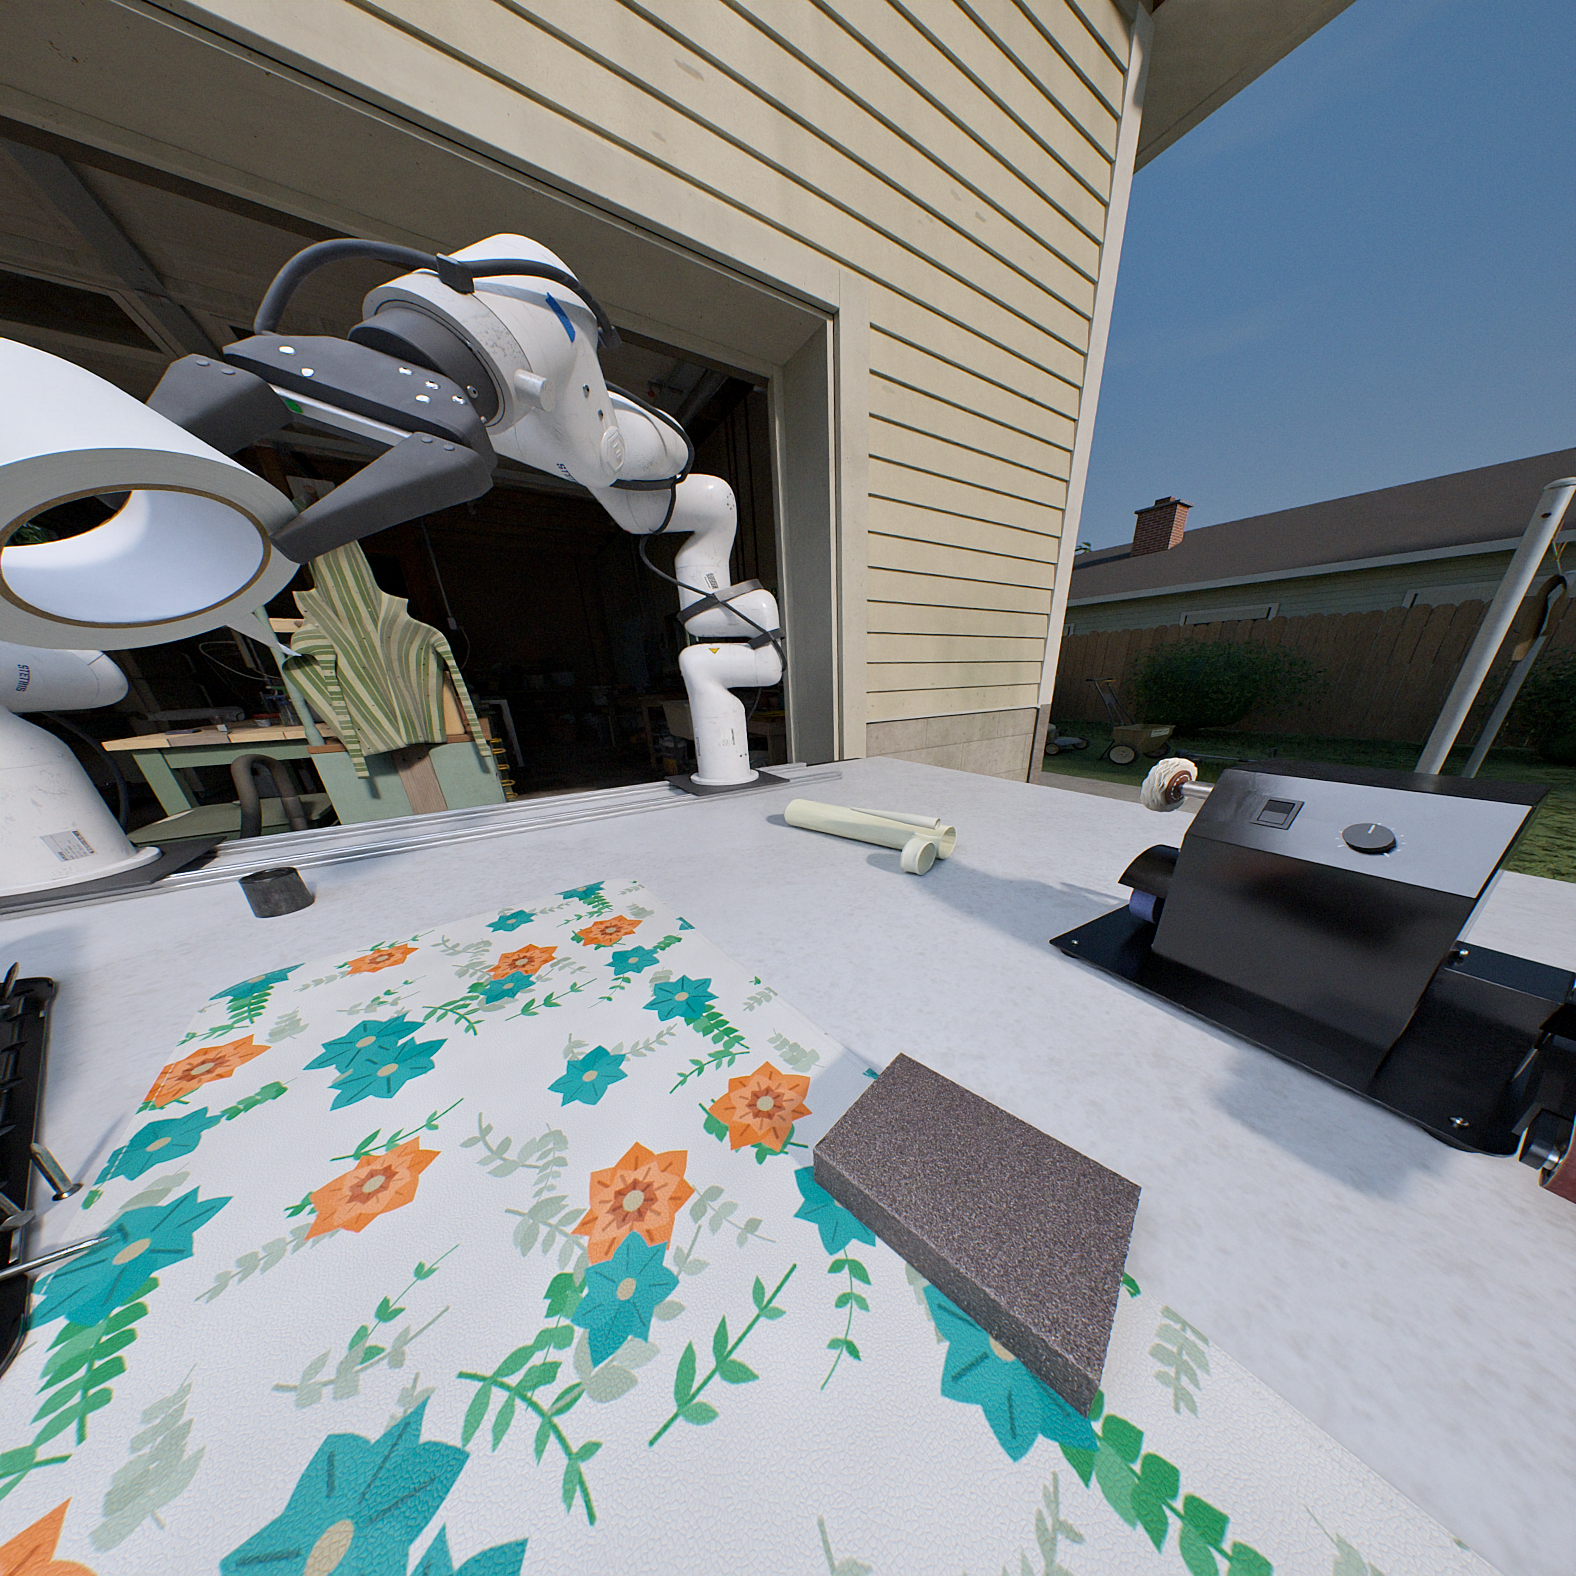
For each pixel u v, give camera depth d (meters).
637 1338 0.152
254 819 1.111
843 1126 0.198
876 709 1.533
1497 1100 0.220
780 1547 0.115
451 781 1.603
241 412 0.220
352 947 0.388
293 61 0.632
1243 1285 0.163
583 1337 0.152
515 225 0.851
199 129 0.693
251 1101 0.242
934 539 1.454
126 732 3.215
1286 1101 0.232
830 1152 0.188
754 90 0.915
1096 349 1.575
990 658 1.754
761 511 3.144
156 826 1.334
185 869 0.565
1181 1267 0.169
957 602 1.583
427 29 0.689
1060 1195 0.170
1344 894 0.233
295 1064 0.265
